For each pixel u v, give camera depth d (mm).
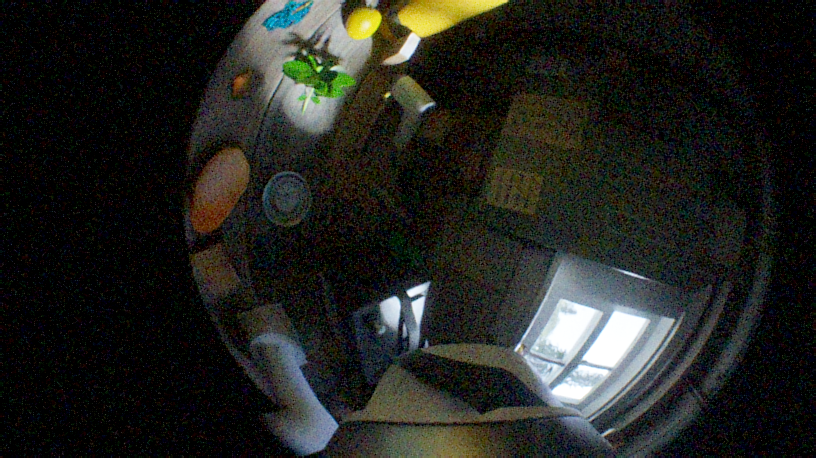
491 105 486
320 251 245
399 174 404
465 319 527
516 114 408
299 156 181
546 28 385
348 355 211
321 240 258
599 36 300
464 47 402
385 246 414
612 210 299
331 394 214
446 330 555
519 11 338
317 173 223
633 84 263
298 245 210
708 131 176
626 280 330
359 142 261
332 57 148
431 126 386
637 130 271
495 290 502
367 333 184
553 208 356
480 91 455
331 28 106
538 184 373
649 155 258
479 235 534
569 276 403
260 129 97
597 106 281
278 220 159
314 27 78
